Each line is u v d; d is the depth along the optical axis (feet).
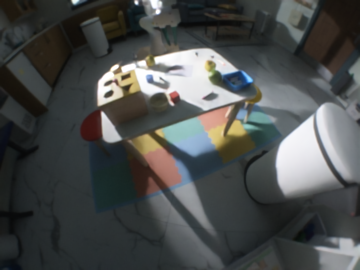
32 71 3.557
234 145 3.246
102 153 3.256
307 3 3.691
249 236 2.145
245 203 2.530
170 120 1.689
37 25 4.220
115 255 2.009
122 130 1.641
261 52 6.156
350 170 0.617
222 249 2.068
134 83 1.447
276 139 3.291
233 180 2.820
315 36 4.507
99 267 1.813
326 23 3.444
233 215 2.424
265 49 6.464
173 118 1.704
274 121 3.612
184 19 7.336
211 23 9.091
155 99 1.802
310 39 4.920
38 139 3.616
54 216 2.317
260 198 2.268
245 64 5.294
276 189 1.711
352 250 0.696
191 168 3.001
